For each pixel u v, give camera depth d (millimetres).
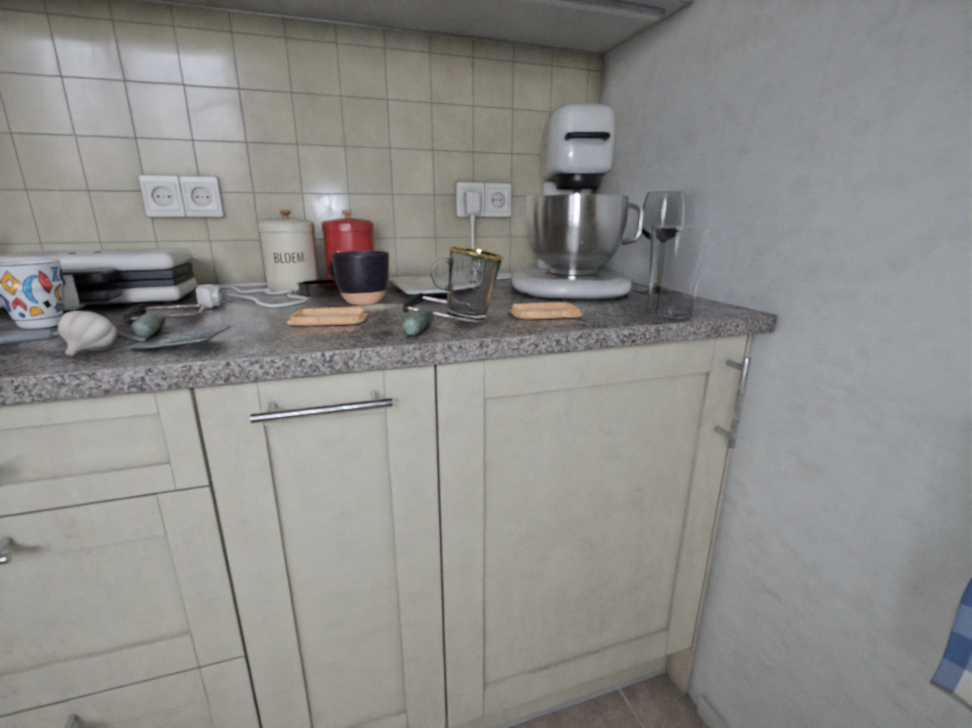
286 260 960
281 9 918
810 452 748
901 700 652
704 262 923
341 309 758
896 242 607
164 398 559
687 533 924
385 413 661
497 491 761
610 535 870
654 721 1034
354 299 827
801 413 757
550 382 722
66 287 725
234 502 622
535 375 710
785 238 755
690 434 859
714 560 972
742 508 890
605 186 1221
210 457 595
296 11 928
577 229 855
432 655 809
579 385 741
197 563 630
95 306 827
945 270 561
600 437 795
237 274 1054
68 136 894
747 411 858
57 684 618
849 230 661
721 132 855
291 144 1013
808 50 691
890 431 635
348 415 637
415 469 693
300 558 685
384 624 767
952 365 563
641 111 1059
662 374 787
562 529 829
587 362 733
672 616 987
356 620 748
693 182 931
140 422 565
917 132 575
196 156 967
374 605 750
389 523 715
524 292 931
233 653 687
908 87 579
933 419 587
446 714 875
